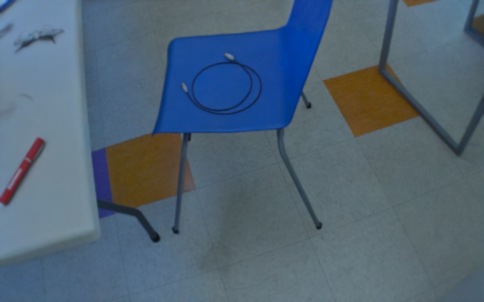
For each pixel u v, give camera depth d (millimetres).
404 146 1507
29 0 1000
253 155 1547
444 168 1438
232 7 2050
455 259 1247
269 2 2047
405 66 1729
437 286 1206
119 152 1611
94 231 625
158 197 1483
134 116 1706
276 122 1053
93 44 2004
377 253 1293
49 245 612
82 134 724
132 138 1643
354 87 1686
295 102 1010
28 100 783
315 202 1417
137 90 1788
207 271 1315
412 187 1410
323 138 1560
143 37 1987
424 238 1301
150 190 1502
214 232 1390
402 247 1294
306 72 929
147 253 1366
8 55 876
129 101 1757
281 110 1076
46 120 746
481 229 1291
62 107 760
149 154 1592
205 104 1121
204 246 1364
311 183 1460
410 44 1803
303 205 1415
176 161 1563
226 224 1402
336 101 1653
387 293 1216
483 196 1358
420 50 1777
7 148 718
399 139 1526
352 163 1489
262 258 1324
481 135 1499
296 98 1007
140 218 1235
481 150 1462
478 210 1331
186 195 1478
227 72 1184
